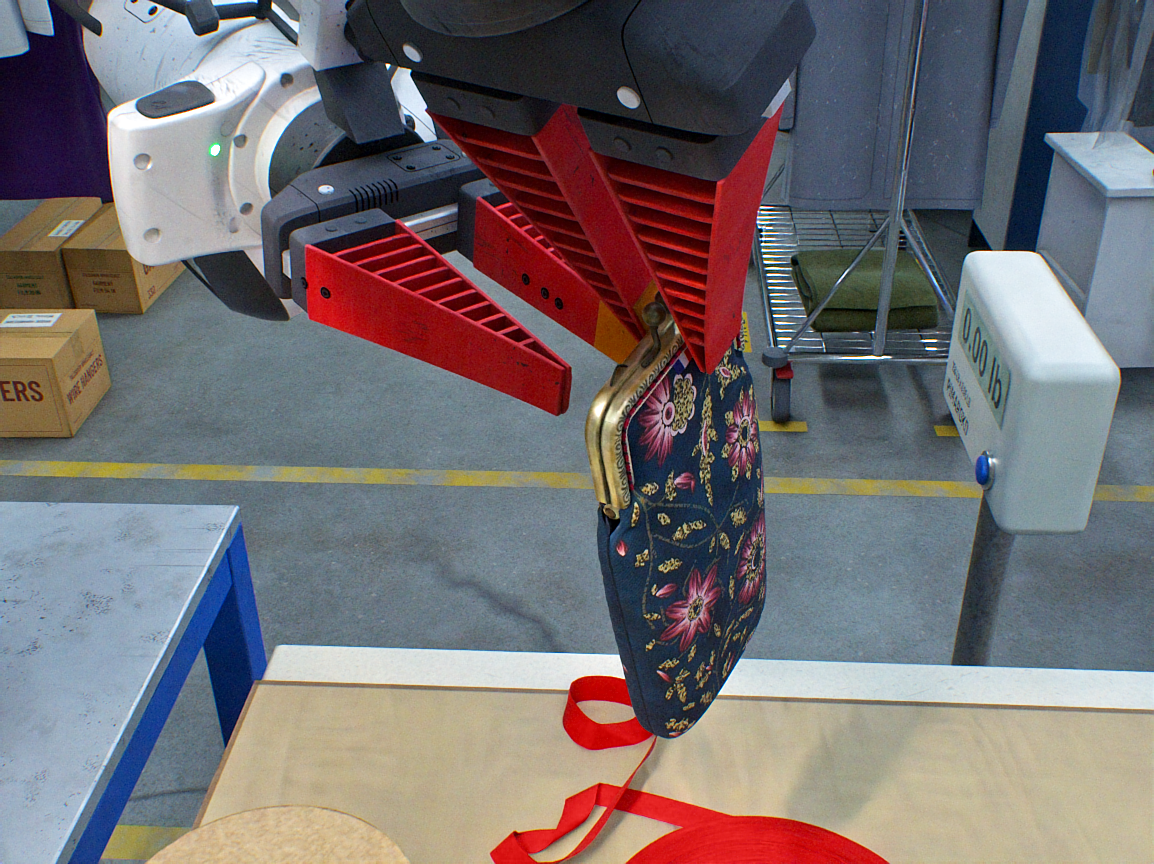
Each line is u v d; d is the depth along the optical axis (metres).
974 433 0.963
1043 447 0.855
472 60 0.297
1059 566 2.295
